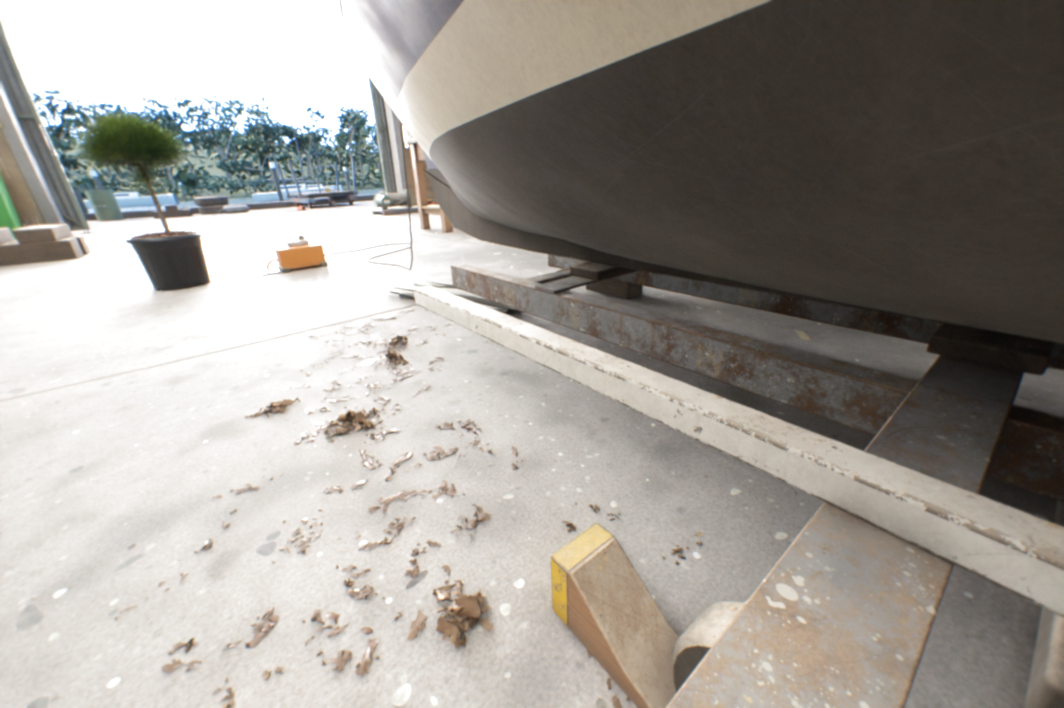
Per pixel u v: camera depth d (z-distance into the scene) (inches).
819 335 45.04
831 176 7.27
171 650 17.31
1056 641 14.17
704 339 29.64
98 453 30.80
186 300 73.55
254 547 21.95
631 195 12.41
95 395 39.84
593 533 17.67
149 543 22.61
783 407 32.12
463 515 23.41
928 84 5.08
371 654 16.65
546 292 42.60
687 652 12.29
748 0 5.36
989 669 15.39
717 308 55.21
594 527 17.97
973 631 16.62
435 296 35.72
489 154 16.43
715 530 21.58
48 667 16.97
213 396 38.41
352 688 15.61
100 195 316.69
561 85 9.30
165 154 77.60
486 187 22.62
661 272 41.22
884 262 9.30
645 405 19.49
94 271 106.82
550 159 13.27
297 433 31.96
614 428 30.67
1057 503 21.71
